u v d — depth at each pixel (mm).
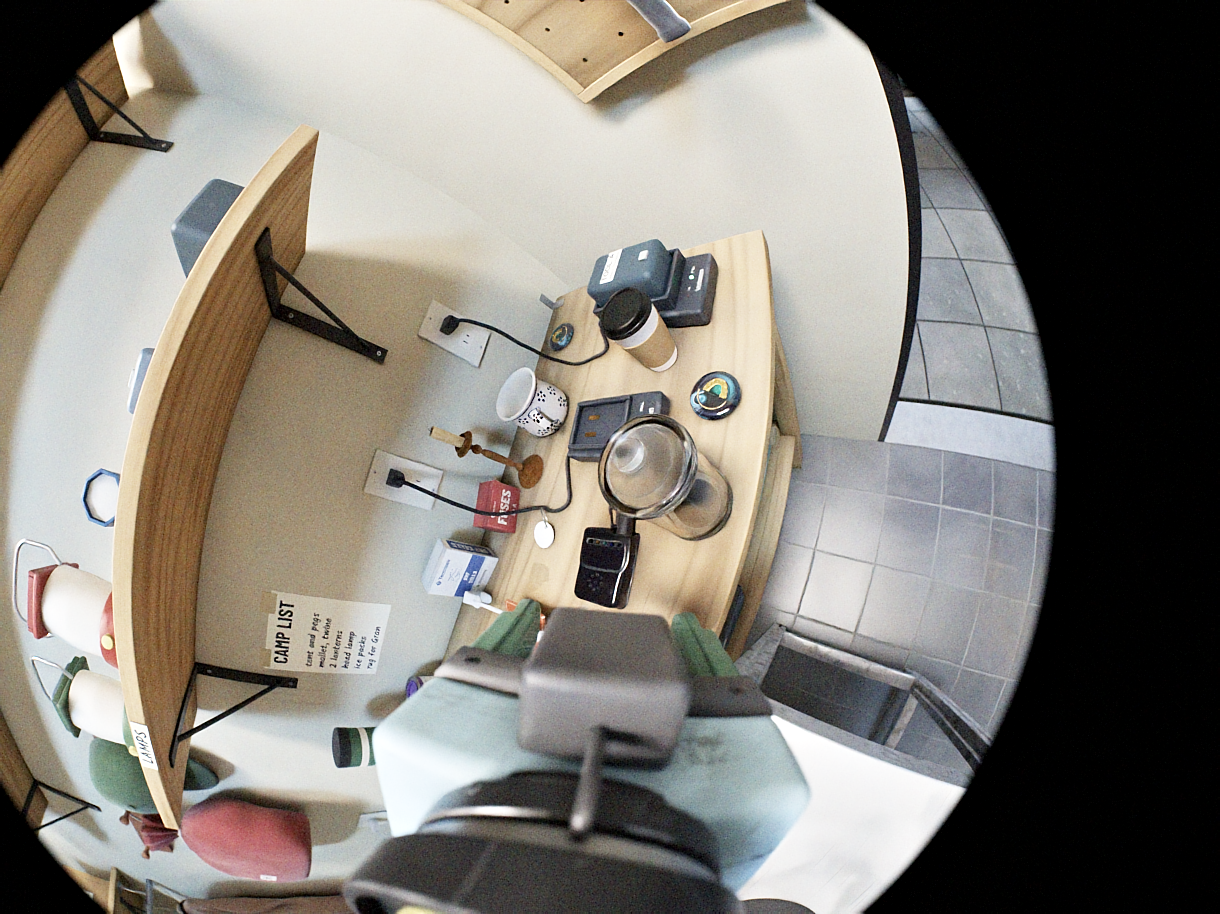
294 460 404
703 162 239
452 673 82
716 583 248
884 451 493
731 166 222
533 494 503
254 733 386
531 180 380
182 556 256
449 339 494
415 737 54
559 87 211
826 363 437
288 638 419
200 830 219
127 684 131
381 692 516
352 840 504
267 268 239
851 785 78
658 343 313
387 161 384
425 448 508
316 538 433
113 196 159
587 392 465
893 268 166
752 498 241
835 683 455
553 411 463
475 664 87
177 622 250
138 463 142
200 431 241
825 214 191
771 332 248
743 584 611
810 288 317
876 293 224
